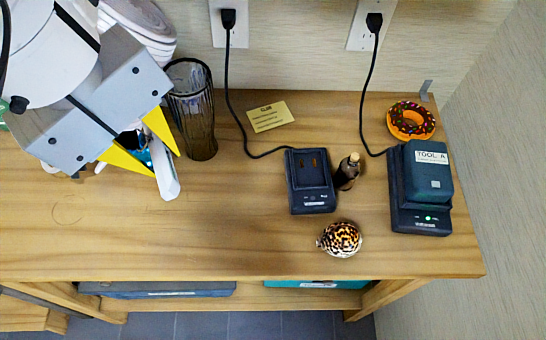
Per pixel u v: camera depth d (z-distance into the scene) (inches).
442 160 25.17
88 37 10.41
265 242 25.43
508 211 25.86
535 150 23.42
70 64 10.00
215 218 26.13
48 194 26.43
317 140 29.82
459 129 32.18
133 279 24.39
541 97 22.98
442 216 25.62
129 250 24.71
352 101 32.02
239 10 25.03
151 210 26.19
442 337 34.84
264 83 31.85
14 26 8.52
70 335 52.00
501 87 26.69
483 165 28.74
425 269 25.00
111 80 11.98
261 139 29.62
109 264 24.19
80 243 24.78
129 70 12.21
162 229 25.54
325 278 25.00
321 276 24.52
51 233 25.03
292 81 31.69
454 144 32.98
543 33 22.90
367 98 32.27
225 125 30.14
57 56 9.61
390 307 48.31
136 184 27.15
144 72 12.68
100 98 12.12
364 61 29.77
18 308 45.45
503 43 26.53
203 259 24.65
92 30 10.82
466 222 26.86
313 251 25.27
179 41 27.65
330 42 28.00
